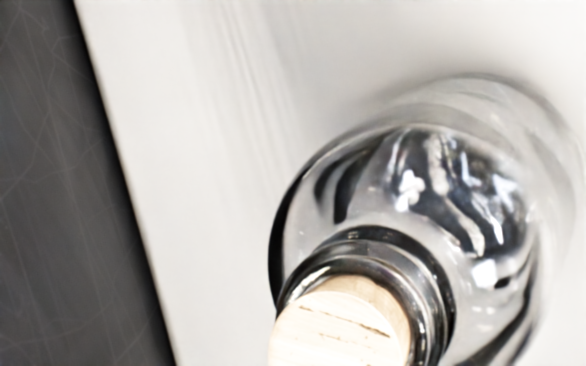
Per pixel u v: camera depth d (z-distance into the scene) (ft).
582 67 0.738
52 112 0.774
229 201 0.812
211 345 0.831
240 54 0.795
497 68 0.752
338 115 0.783
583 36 0.735
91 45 0.823
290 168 0.797
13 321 0.688
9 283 0.692
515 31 0.745
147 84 0.815
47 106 0.771
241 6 0.790
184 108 0.811
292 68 0.787
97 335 0.765
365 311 0.443
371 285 0.463
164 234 0.828
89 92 0.824
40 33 0.783
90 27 0.820
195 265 0.825
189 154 0.815
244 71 0.796
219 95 0.803
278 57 0.788
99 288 0.779
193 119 0.810
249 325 0.821
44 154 0.755
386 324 0.442
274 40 0.787
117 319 0.791
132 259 0.827
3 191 0.706
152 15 0.807
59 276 0.740
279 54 0.788
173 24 0.804
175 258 0.828
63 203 0.762
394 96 0.772
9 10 0.756
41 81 0.771
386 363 0.444
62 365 0.723
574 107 0.743
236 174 0.808
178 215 0.823
